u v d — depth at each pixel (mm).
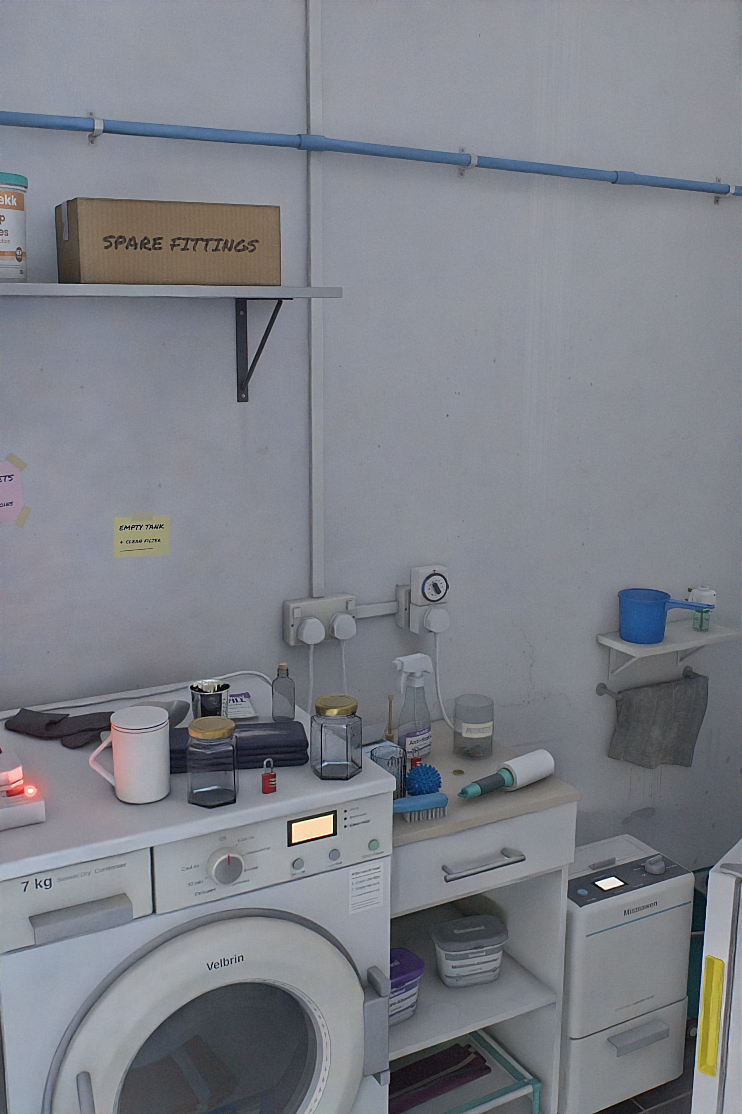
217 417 2112
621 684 2740
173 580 2131
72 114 1887
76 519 2020
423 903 2000
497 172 2302
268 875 1649
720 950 1720
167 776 1633
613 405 2564
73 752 1800
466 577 2457
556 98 2336
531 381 2441
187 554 2135
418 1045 2081
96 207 1725
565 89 2342
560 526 2556
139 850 1542
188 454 2098
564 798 2104
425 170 2222
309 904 1699
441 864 2002
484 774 2191
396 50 2145
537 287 2403
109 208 1733
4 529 1962
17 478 1955
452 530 2416
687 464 2708
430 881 1998
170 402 2062
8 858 1457
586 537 2599
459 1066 2328
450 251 2284
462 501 2414
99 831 1532
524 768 2111
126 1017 1532
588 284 2465
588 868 2388
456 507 2410
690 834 2962
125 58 1910
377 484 2305
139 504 2071
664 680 2808
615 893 2288
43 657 2039
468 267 2311
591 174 2360
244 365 2113
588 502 2582
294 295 1882
